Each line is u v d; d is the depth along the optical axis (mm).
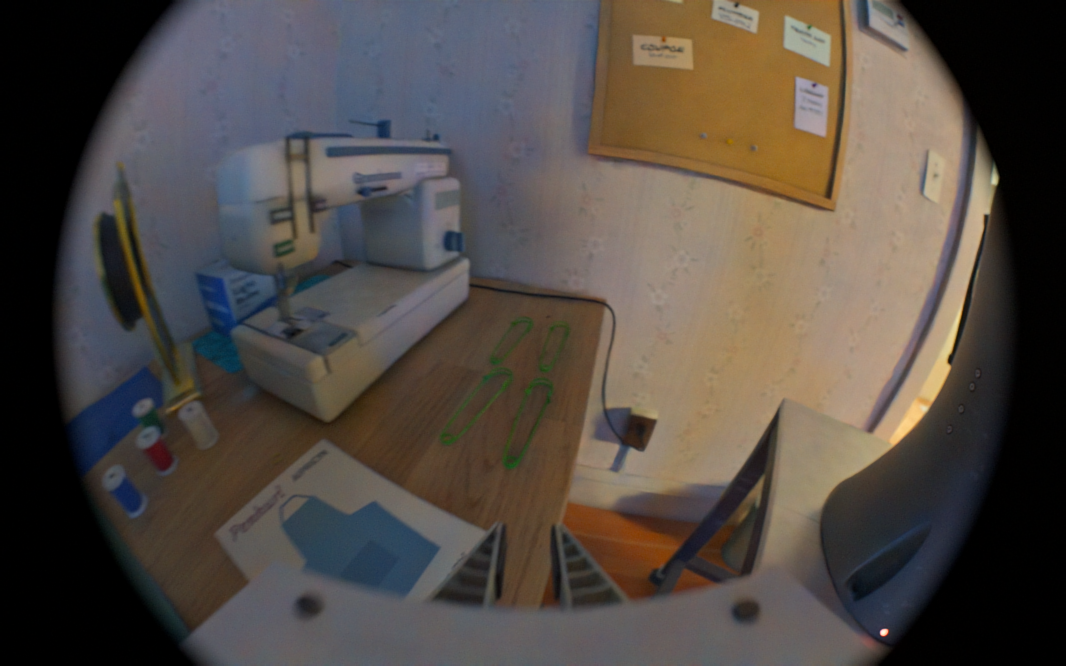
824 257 515
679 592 695
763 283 581
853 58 313
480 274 742
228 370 337
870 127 365
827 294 542
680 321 668
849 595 139
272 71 424
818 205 465
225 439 242
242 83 372
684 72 445
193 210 372
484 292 645
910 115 304
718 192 536
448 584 80
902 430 1181
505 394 377
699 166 511
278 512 192
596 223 628
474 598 78
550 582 744
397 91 592
